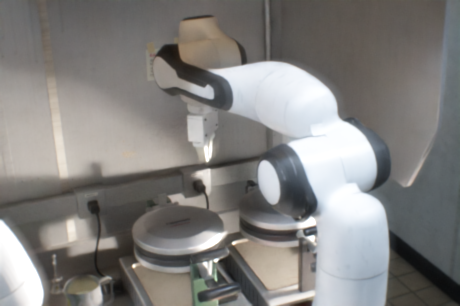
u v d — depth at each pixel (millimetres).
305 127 1086
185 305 1778
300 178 1028
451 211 3332
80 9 1847
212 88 1207
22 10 1791
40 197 1988
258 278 1879
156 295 1821
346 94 1796
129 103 1993
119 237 2102
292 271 1911
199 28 1401
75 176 2007
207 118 1498
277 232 1823
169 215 1844
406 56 1522
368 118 1716
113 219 2101
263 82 1144
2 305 1018
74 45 1875
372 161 1083
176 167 2121
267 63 1188
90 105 1951
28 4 1791
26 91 1868
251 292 1891
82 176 2015
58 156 1966
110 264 2122
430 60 1444
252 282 1873
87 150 1994
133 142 2039
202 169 2107
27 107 1885
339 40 1781
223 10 2002
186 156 2121
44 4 1806
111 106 1976
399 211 3766
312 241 1773
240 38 2053
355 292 1043
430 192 3468
